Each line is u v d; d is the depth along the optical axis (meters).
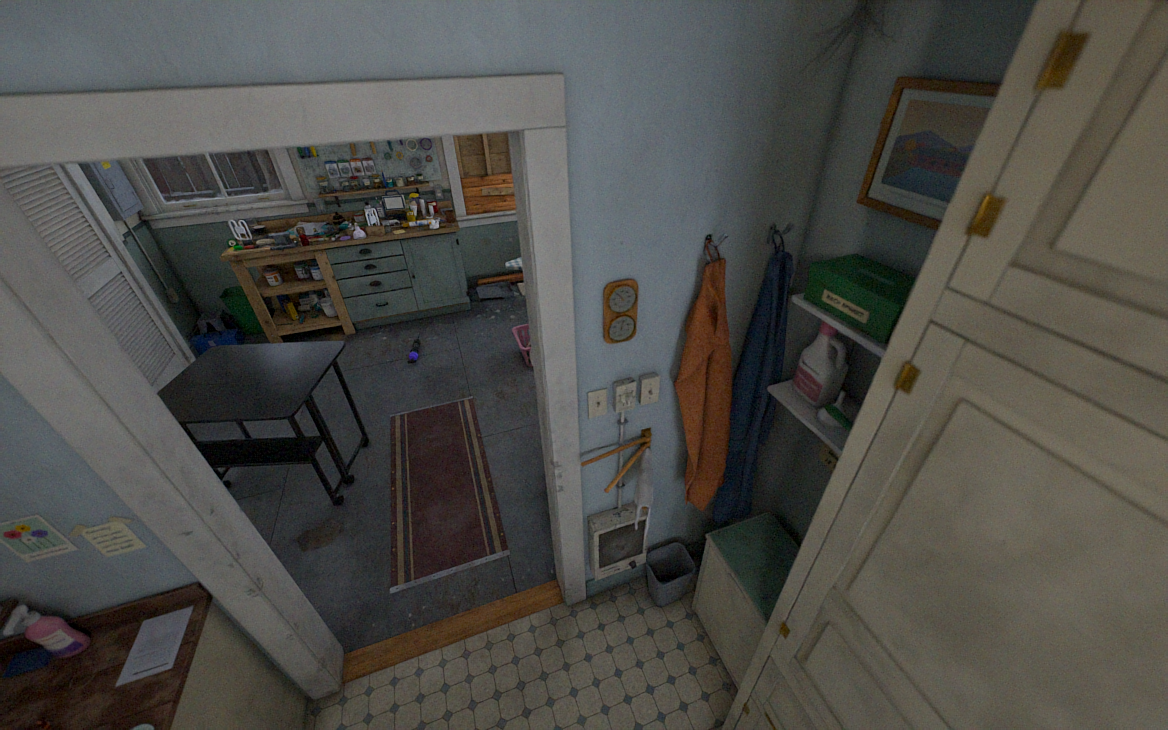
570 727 1.798
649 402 1.591
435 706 1.864
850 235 1.298
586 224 1.183
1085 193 0.460
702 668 1.959
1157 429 0.445
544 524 2.562
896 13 1.057
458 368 3.823
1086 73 0.440
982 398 0.597
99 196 3.293
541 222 1.118
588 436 1.621
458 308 4.622
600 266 1.264
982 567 0.639
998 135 0.516
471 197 4.590
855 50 1.169
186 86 0.790
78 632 1.266
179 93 0.777
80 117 0.752
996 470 0.595
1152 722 0.498
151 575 1.306
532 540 2.481
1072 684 0.564
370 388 3.619
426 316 4.551
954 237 0.582
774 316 1.441
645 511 1.891
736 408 1.627
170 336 3.702
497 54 0.919
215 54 0.781
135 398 1.106
